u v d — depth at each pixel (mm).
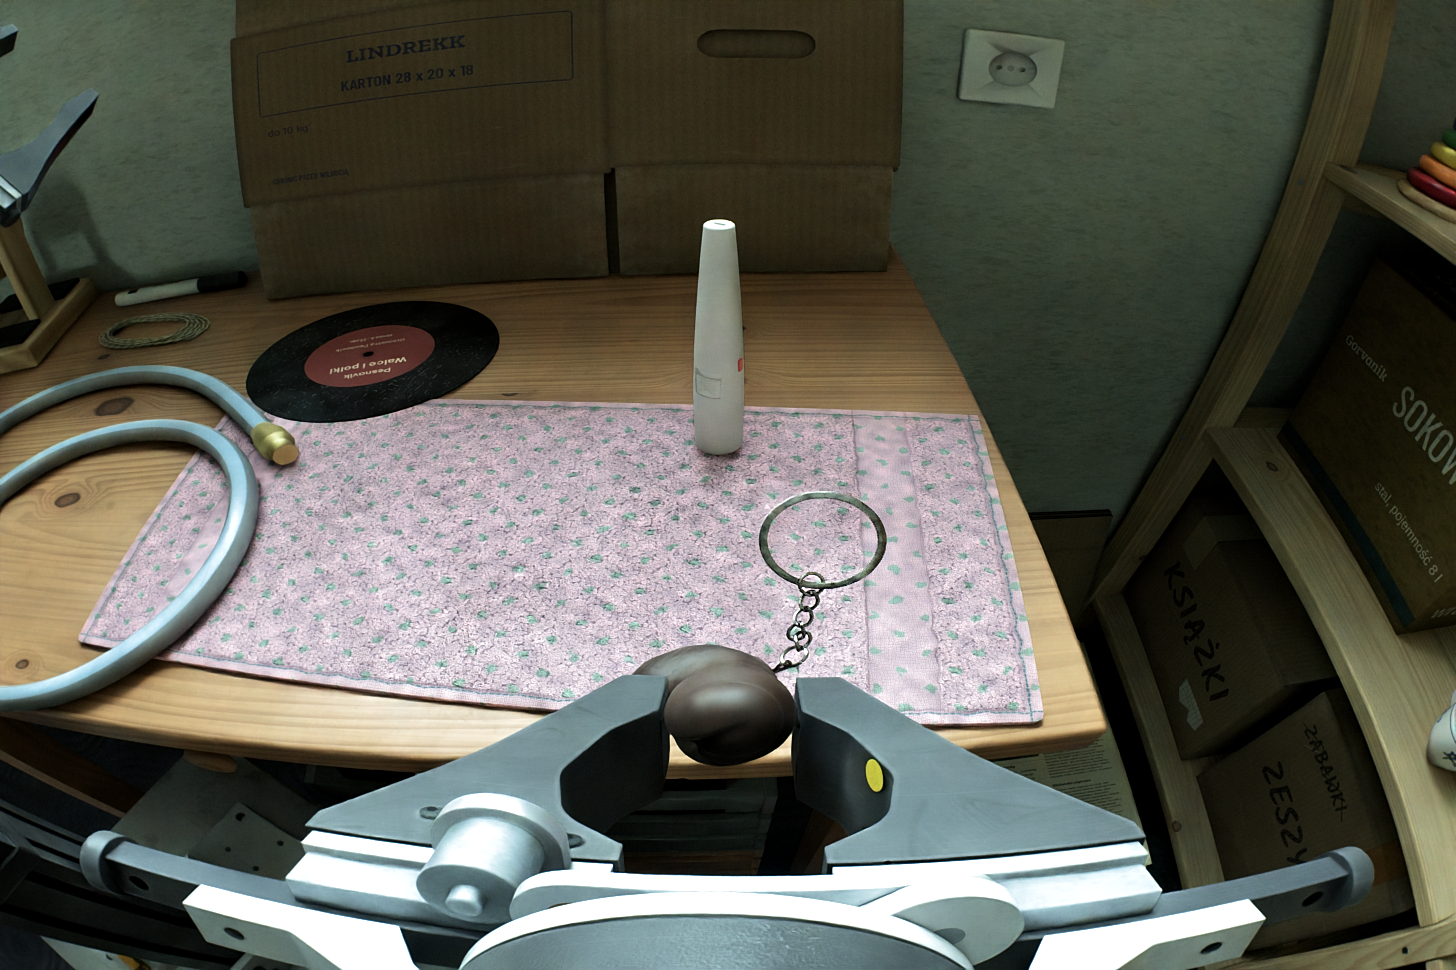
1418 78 502
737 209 593
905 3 513
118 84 492
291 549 395
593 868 92
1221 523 896
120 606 357
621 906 66
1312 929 548
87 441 450
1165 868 870
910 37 540
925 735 136
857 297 602
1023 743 321
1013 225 695
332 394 500
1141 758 1019
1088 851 92
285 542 399
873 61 521
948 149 630
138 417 491
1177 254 717
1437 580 546
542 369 526
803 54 521
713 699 141
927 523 416
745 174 575
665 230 600
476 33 486
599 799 135
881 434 471
